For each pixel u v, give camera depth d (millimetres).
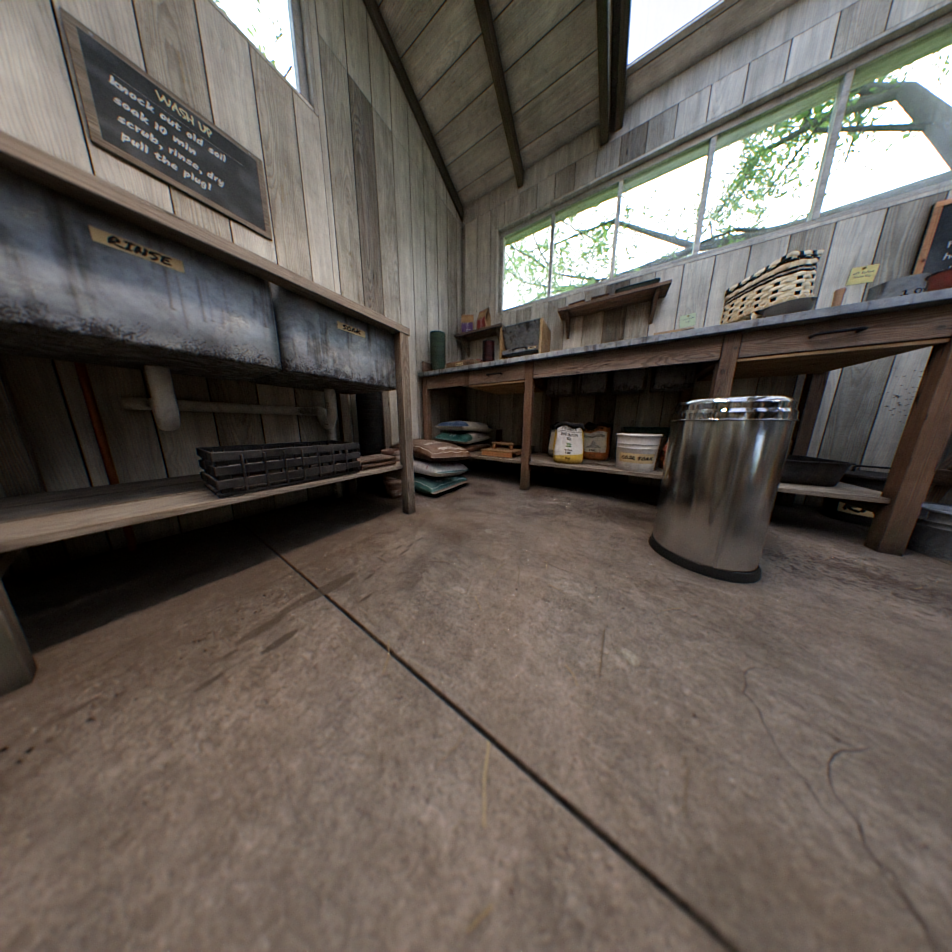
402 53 1352
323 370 715
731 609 518
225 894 200
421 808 246
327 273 1165
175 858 216
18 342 430
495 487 1493
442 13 1213
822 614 507
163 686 355
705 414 606
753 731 311
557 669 387
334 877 208
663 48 1179
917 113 2966
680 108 1249
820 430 1154
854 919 193
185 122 753
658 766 278
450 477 1432
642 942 183
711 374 1096
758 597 555
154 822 235
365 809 245
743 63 1119
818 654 417
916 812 247
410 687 358
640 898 200
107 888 202
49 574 601
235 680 365
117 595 537
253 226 912
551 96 1384
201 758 280
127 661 391
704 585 595
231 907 194
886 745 299
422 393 1832
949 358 652
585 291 1614
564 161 1568
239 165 864
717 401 589
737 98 1143
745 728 314
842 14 967
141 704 333
